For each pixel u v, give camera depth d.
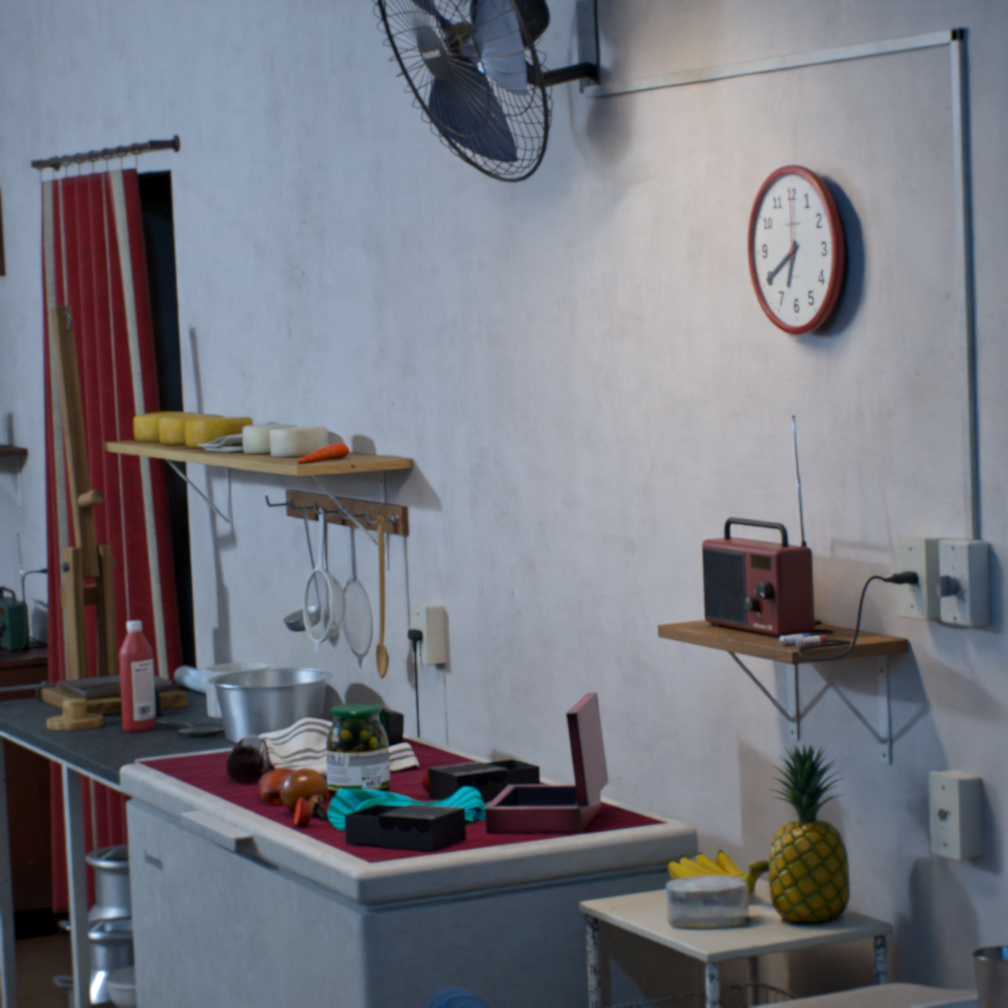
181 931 5.120
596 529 5.063
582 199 5.019
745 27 4.481
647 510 4.887
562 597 5.204
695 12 4.617
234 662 6.798
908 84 4.089
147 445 6.572
